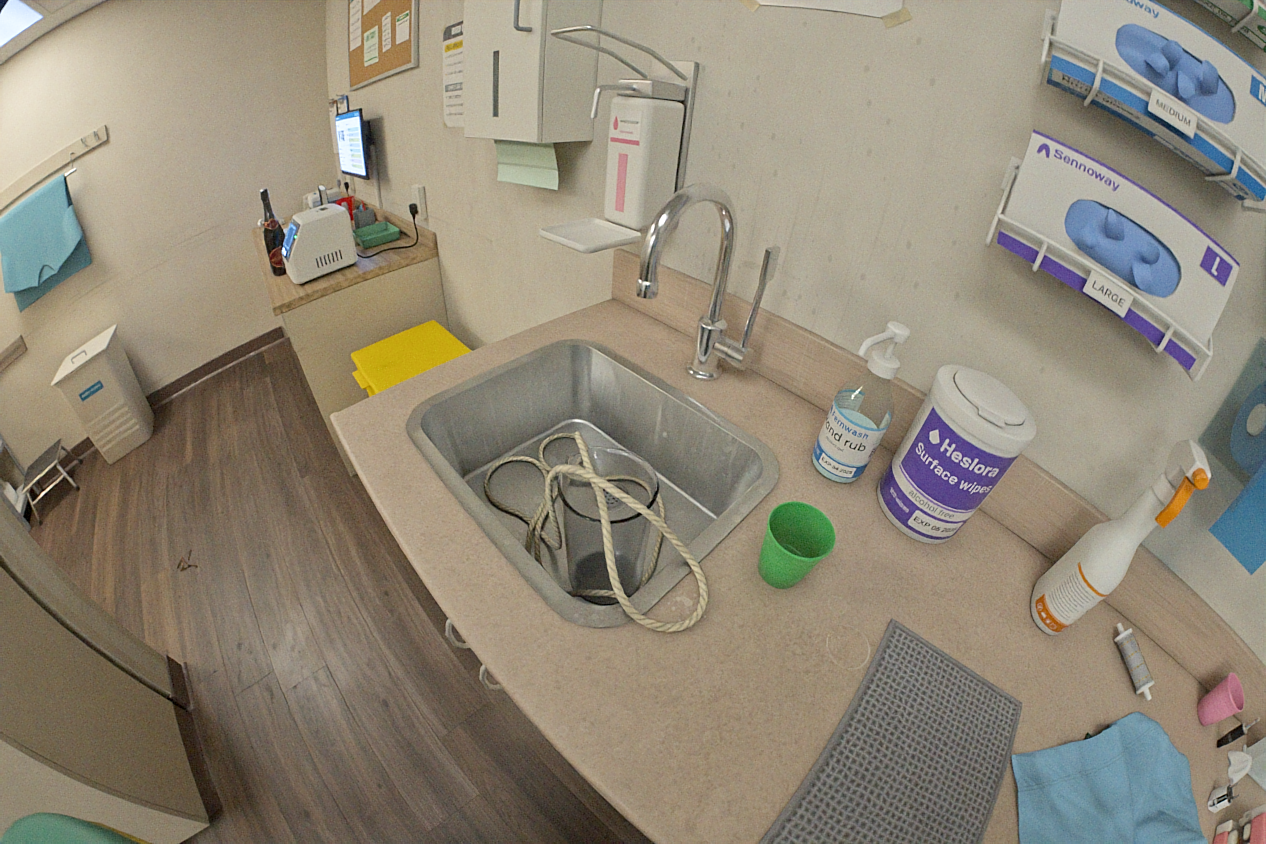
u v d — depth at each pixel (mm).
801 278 576
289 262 1039
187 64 869
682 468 655
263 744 767
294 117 1556
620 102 516
